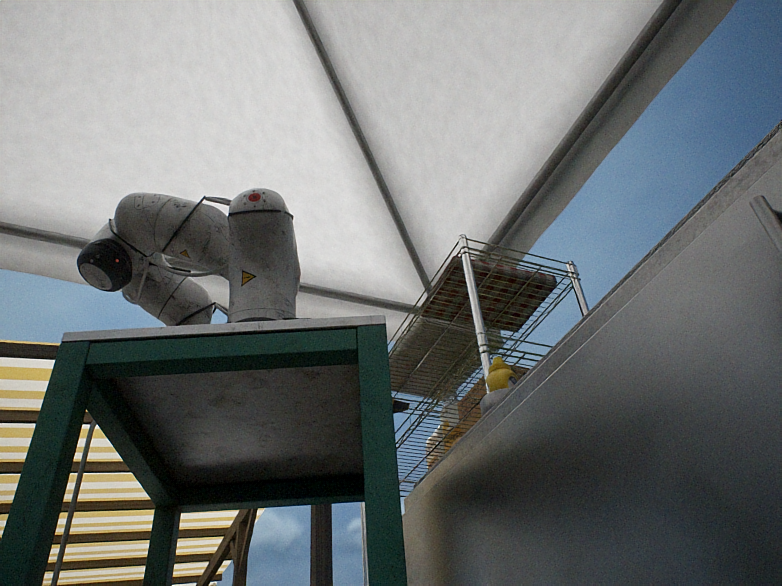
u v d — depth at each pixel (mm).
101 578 6450
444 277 1961
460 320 2164
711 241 623
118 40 2294
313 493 1098
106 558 6053
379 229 2843
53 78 2297
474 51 2238
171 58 2355
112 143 2425
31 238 2493
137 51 2320
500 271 1996
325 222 2763
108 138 2415
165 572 1019
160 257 1355
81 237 2597
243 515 5259
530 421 844
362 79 2495
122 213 1199
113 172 2473
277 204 1088
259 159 2582
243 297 1048
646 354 674
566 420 775
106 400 824
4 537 633
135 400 889
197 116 2454
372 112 2566
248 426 962
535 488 807
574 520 728
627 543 648
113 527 5464
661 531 612
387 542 625
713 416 582
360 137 2639
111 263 1223
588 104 2198
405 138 2573
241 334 787
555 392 806
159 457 1021
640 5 2001
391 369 2370
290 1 2419
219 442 995
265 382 873
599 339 748
